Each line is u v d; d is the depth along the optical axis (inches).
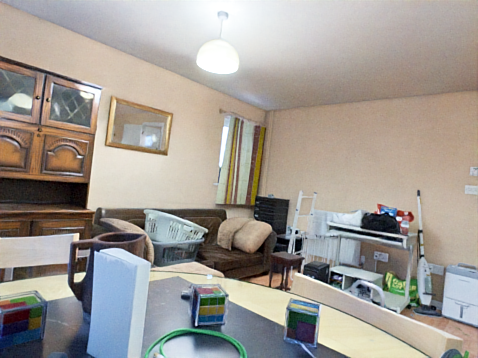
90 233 101.16
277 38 99.31
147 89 133.81
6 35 96.38
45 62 104.72
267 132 194.71
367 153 151.84
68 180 99.82
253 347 24.24
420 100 138.07
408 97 141.48
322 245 160.55
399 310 109.44
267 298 36.17
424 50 96.77
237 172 174.33
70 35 109.84
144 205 136.72
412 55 100.95
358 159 154.58
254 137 185.38
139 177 133.94
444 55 98.60
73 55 111.03
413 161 137.95
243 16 88.37
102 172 121.81
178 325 26.48
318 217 160.74
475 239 121.10
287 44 102.72
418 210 132.41
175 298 32.24
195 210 150.09
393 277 130.77
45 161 94.63
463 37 86.94
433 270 128.44
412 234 118.84
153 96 136.22
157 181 140.81
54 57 106.61
